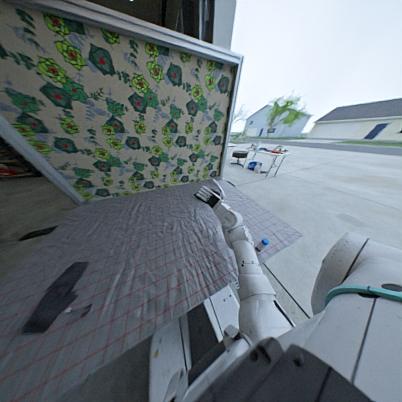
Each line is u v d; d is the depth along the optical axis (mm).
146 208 711
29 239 1215
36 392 206
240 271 291
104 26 403
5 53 367
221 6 672
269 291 236
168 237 513
